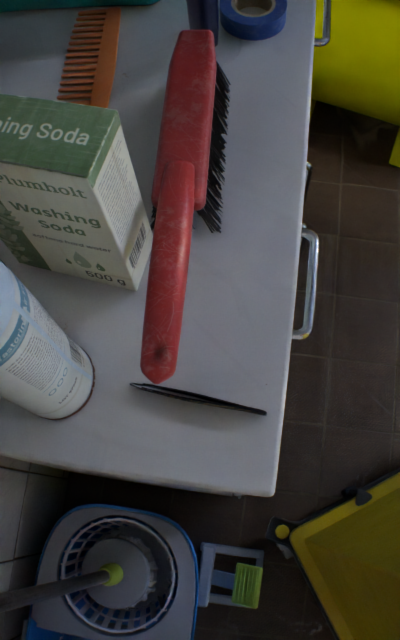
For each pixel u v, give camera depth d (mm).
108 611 935
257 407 370
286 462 1168
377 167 1380
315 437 1181
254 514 1137
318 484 1151
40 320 270
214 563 1109
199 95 378
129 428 369
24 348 255
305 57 461
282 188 420
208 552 1038
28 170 265
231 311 391
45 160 263
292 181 421
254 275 399
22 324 246
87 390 367
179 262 326
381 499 975
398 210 1340
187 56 391
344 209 1345
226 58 464
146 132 442
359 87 1150
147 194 424
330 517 986
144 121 446
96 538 999
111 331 391
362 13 1065
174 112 373
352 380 1215
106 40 473
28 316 254
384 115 1209
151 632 842
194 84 381
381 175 1372
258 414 367
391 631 675
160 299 317
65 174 260
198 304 394
